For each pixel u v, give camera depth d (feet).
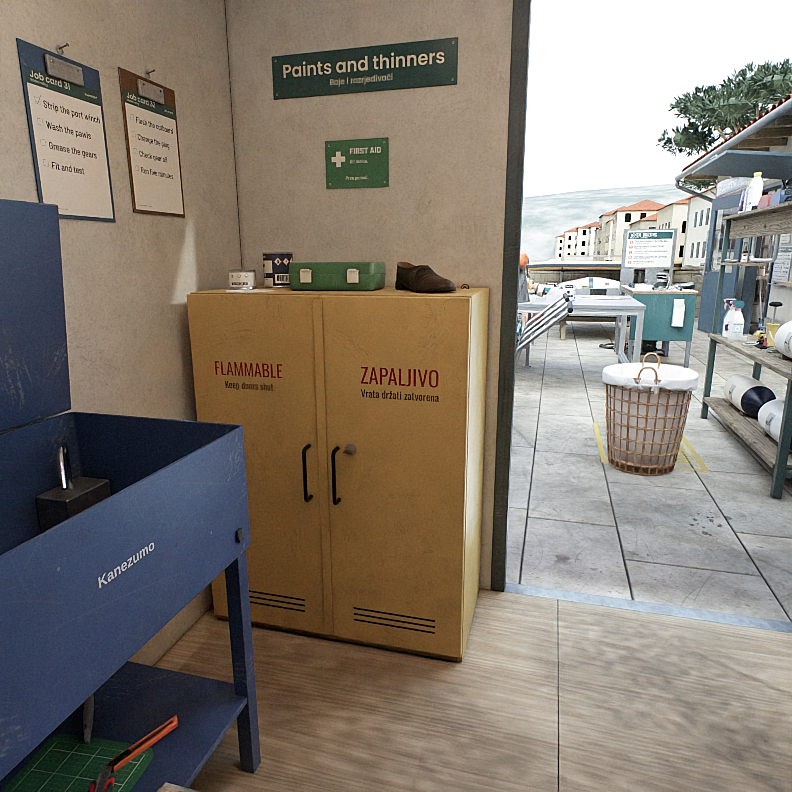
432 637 5.674
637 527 8.574
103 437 4.328
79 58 4.431
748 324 27.486
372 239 6.402
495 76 5.706
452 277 6.262
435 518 5.375
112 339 4.931
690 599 6.769
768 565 7.504
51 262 4.011
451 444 5.169
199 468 3.489
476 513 6.202
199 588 3.562
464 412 5.069
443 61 5.792
